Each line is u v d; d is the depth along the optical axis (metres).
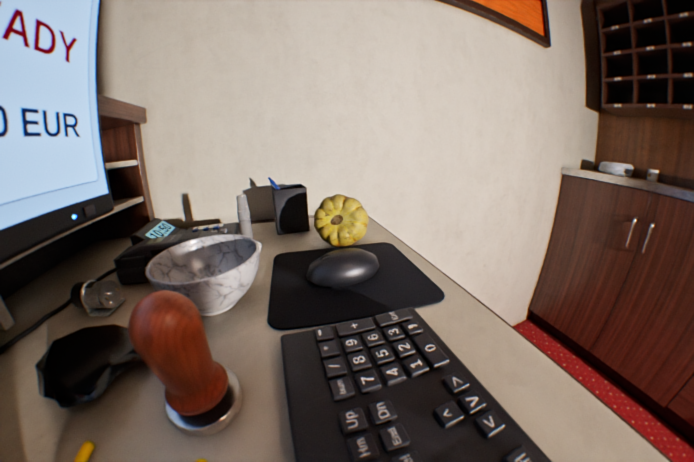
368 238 0.455
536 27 0.604
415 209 0.708
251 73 0.487
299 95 0.532
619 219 0.620
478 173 0.732
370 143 0.613
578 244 0.814
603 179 0.666
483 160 0.722
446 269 0.819
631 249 0.574
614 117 0.770
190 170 0.517
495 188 0.772
